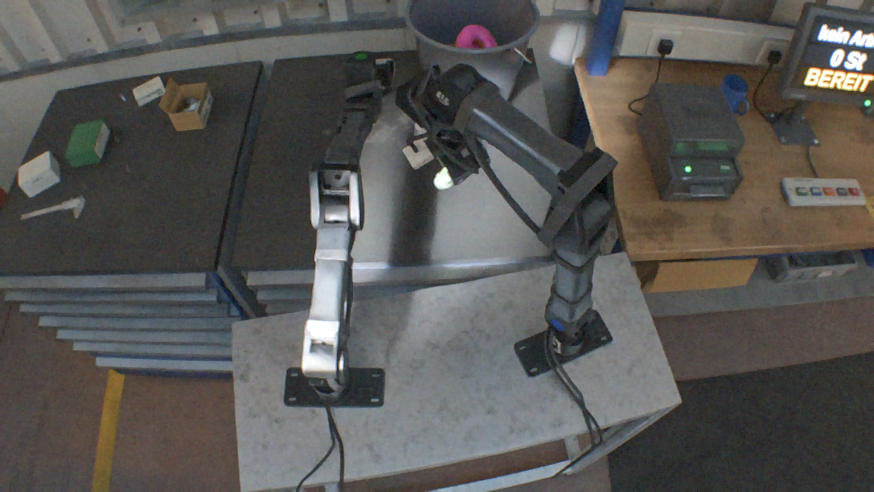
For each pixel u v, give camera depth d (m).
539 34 1.498
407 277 1.183
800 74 1.145
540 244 1.181
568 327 0.906
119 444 1.822
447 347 1.033
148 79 1.517
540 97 1.418
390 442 0.940
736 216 1.238
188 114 1.341
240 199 1.354
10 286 1.183
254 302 1.436
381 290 1.251
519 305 1.075
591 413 0.957
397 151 1.326
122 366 1.695
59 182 1.316
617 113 1.417
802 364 1.921
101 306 1.317
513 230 1.201
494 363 1.014
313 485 0.930
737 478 1.709
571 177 0.658
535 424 0.951
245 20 1.451
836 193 1.247
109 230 1.226
